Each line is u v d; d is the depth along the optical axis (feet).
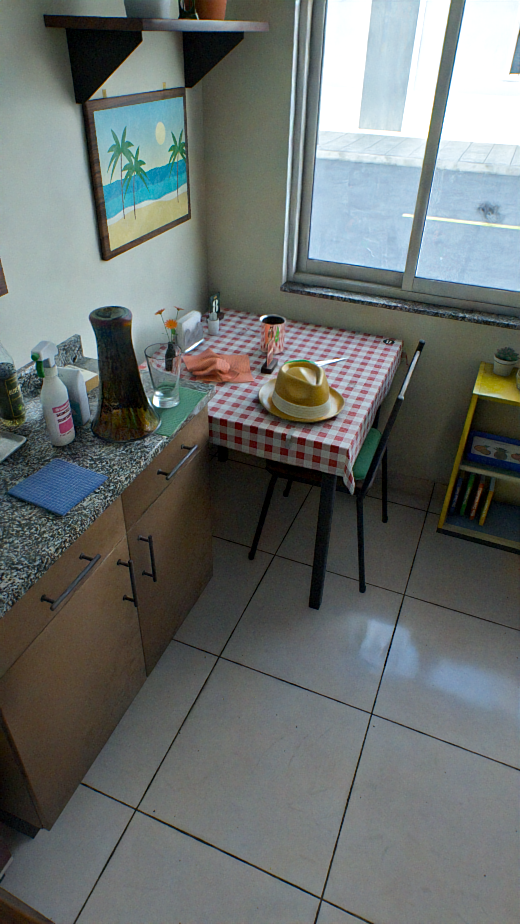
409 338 7.743
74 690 4.661
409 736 5.908
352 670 6.494
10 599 3.545
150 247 6.857
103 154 5.621
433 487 8.794
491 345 7.392
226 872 4.937
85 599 4.480
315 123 7.056
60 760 4.727
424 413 8.235
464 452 7.679
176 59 6.467
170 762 5.650
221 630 6.884
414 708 6.150
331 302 7.886
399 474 8.899
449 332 7.503
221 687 6.294
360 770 5.628
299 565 7.741
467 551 8.018
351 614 7.113
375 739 5.874
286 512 8.581
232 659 6.573
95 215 5.824
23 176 4.876
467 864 5.027
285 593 7.353
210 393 5.564
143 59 5.949
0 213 4.747
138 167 6.174
